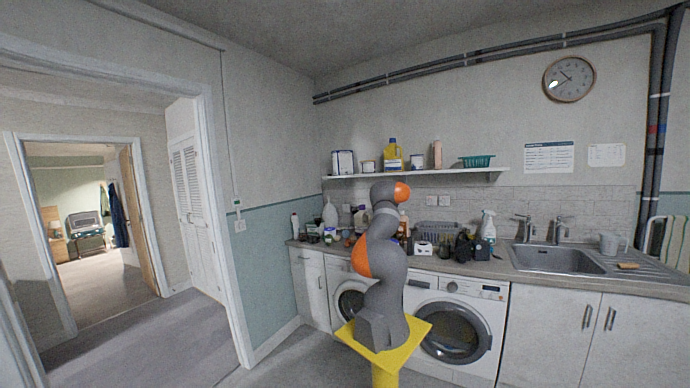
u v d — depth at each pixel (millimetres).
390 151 1675
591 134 1138
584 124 1149
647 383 745
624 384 784
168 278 2498
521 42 1215
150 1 887
